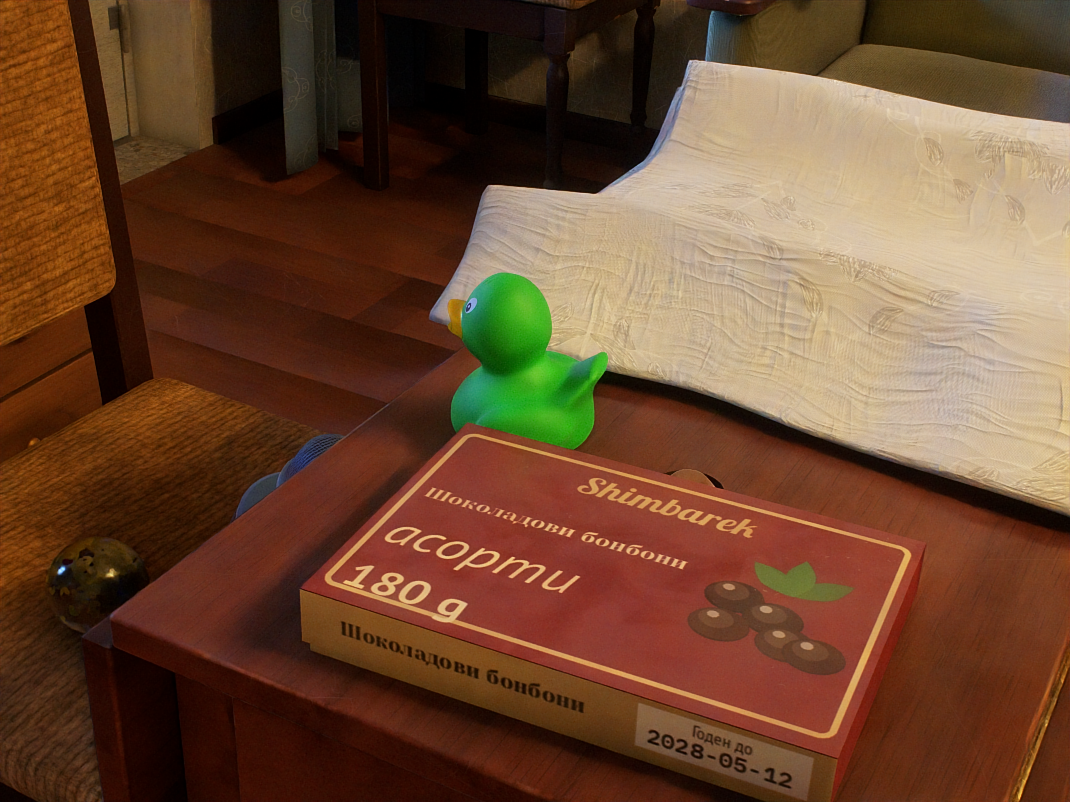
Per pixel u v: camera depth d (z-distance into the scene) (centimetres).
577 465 70.4
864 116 104.2
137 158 320.0
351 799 63.8
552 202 90.9
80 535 116.8
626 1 296.3
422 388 82.8
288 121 298.2
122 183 307.5
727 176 106.6
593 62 331.2
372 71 297.2
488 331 73.6
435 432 78.8
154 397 136.7
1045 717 64.0
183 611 65.0
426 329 255.9
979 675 63.3
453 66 348.5
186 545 116.8
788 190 104.8
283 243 284.5
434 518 66.1
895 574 63.8
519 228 90.9
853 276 82.6
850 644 59.6
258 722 64.7
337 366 243.4
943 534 72.4
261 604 65.6
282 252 281.0
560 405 74.2
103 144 131.0
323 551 69.2
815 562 64.3
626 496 68.2
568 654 58.4
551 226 90.0
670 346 84.2
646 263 87.3
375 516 66.1
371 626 60.6
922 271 95.2
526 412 73.8
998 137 100.7
